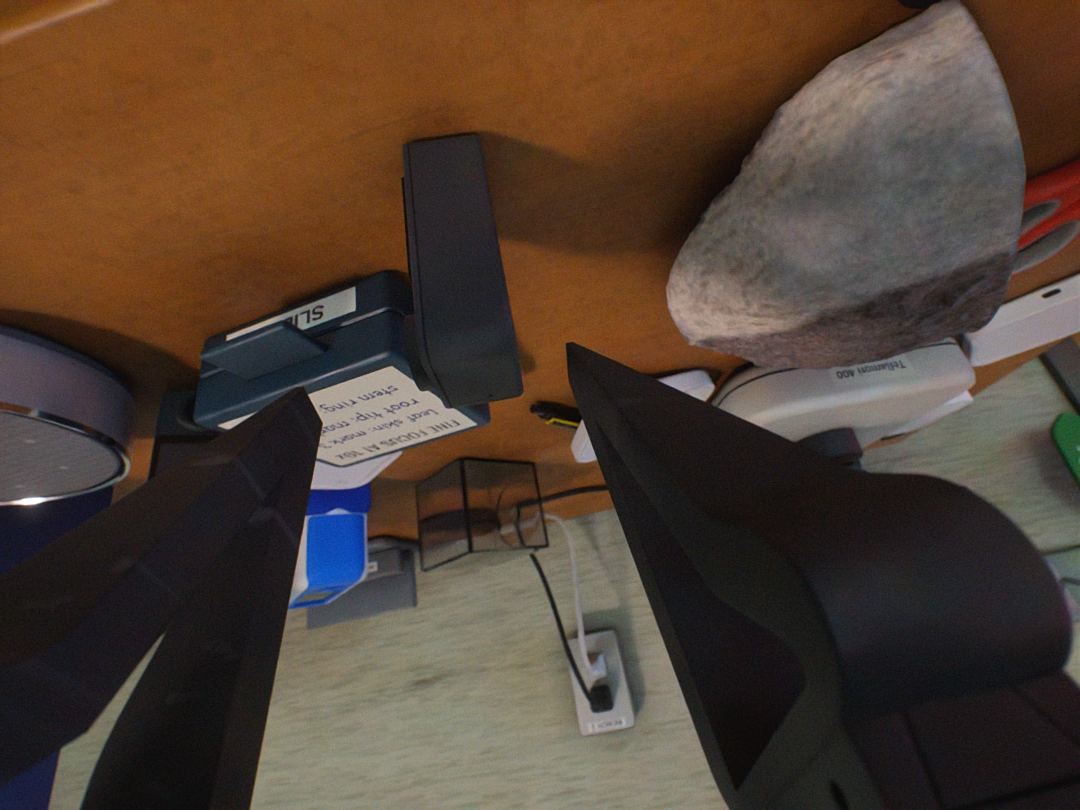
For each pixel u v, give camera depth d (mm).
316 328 178
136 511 64
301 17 106
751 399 305
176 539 61
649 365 299
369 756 698
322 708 735
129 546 57
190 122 121
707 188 174
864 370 303
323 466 308
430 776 674
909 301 152
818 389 297
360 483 350
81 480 216
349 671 749
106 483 224
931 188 122
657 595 76
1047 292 301
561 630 606
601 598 721
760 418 300
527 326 233
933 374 303
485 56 120
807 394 295
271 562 79
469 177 127
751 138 158
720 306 180
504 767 661
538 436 376
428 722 700
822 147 134
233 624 73
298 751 718
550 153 149
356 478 340
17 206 132
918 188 124
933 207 125
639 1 116
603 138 148
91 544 58
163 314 179
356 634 769
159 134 122
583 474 506
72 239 144
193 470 71
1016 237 131
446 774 671
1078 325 342
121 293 166
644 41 124
